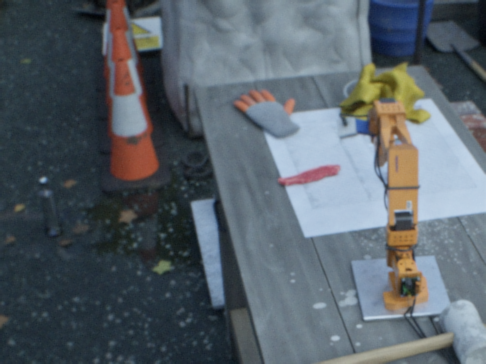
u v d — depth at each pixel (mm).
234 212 1705
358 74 2174
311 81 2131
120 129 3123
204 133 1931
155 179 3260
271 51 3300
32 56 4058
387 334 1480
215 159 1842
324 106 2040
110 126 3438
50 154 3391
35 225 3048
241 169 1819
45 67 3971
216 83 3336
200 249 3002
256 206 1724
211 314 2765
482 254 1659
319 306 1518
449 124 2015
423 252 1651
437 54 4272
